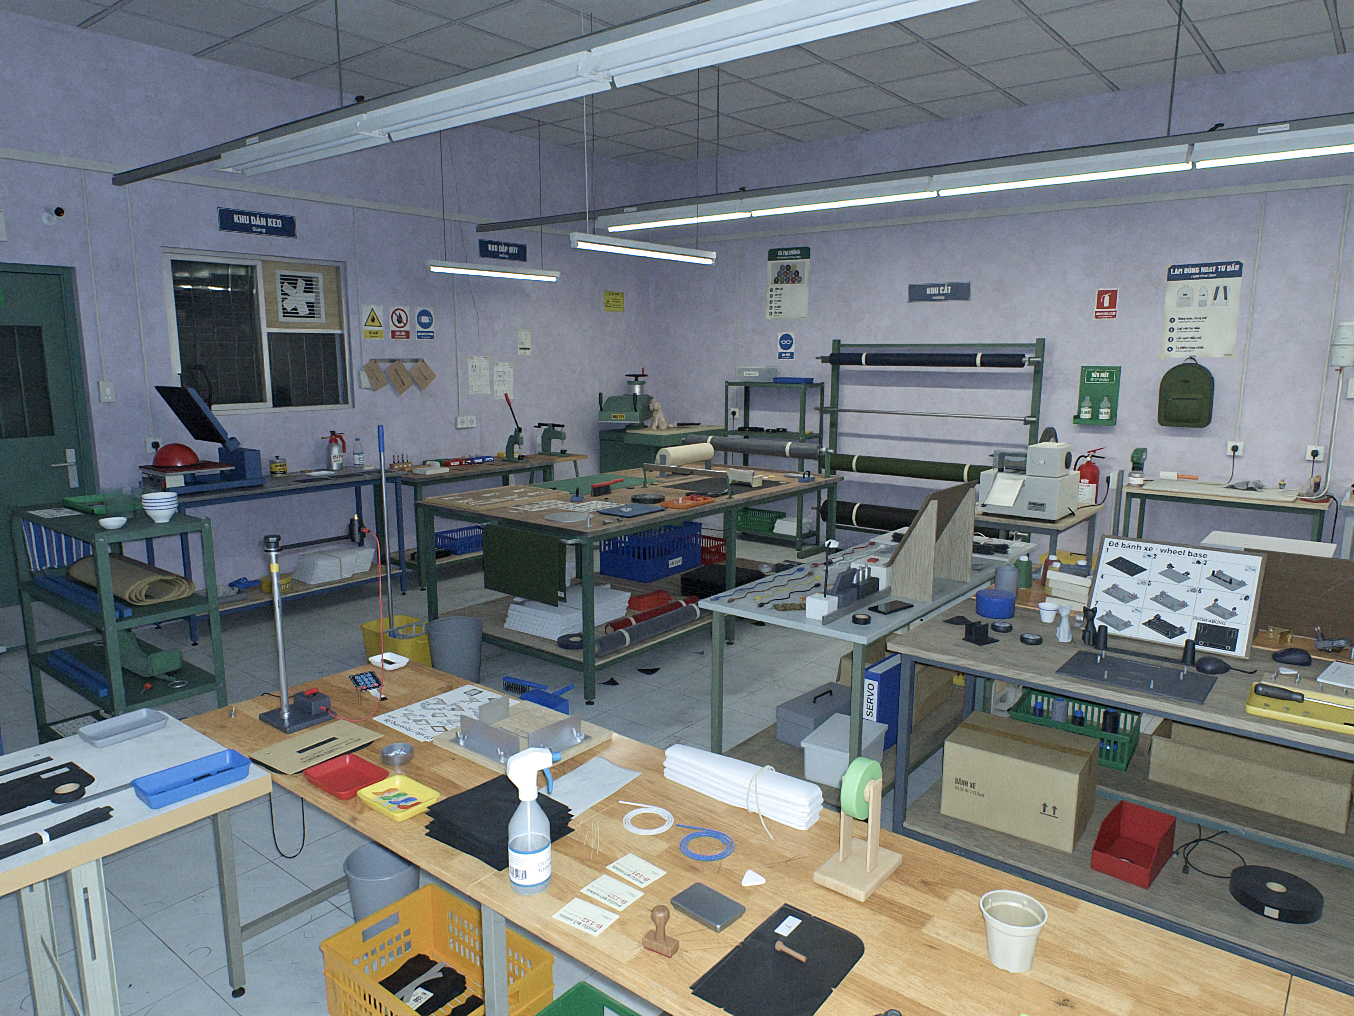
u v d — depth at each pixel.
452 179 6.761
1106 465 6.289
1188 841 2.697
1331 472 5.494
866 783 1.520
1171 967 1.334
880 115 6.573
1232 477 5.824
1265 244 5.543
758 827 1.723
